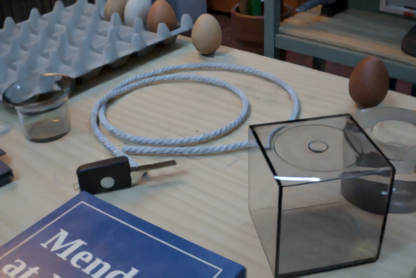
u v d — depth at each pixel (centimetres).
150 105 58.3
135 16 74.0
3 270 29.6
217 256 30.2
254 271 35.7
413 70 123.1
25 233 32.5
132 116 56.2
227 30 297.1
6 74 63.2
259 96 59.1
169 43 74.2
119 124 54.8
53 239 31.9
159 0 71.8
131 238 31.8
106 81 64.6
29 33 74.9
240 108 56.8
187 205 42.5
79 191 44.1
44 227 33.0
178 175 46.3
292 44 143.6
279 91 60.0
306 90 60.0
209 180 45.4
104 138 50.8
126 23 75.4
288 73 64.3
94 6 85.7
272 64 67.0
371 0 292.0
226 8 313.6
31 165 48.6
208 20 67.3
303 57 257.9
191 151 48.5
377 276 34.5
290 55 260.7
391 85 155.6
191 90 61.2
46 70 58.0
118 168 43.5
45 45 72.4
